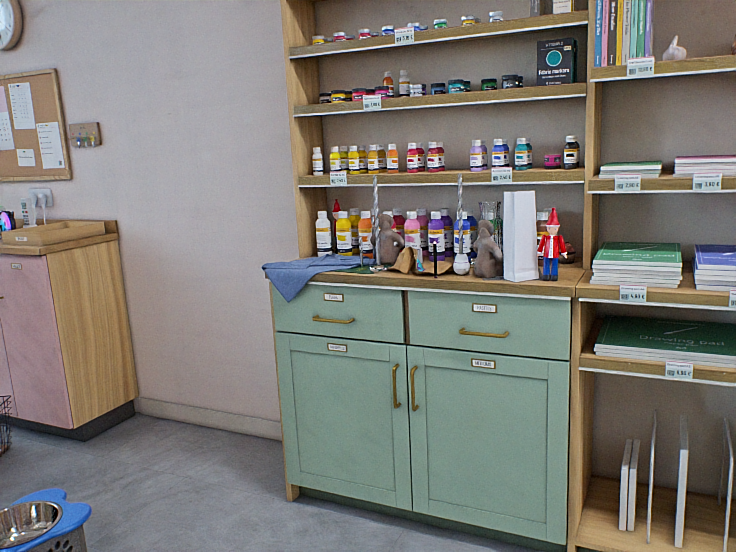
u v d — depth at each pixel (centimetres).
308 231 229.4
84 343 279.6
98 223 286.9
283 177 247.7
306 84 223.4
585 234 183.9
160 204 278.1
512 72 201.5
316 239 227.2
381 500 208.3
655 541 181.5
